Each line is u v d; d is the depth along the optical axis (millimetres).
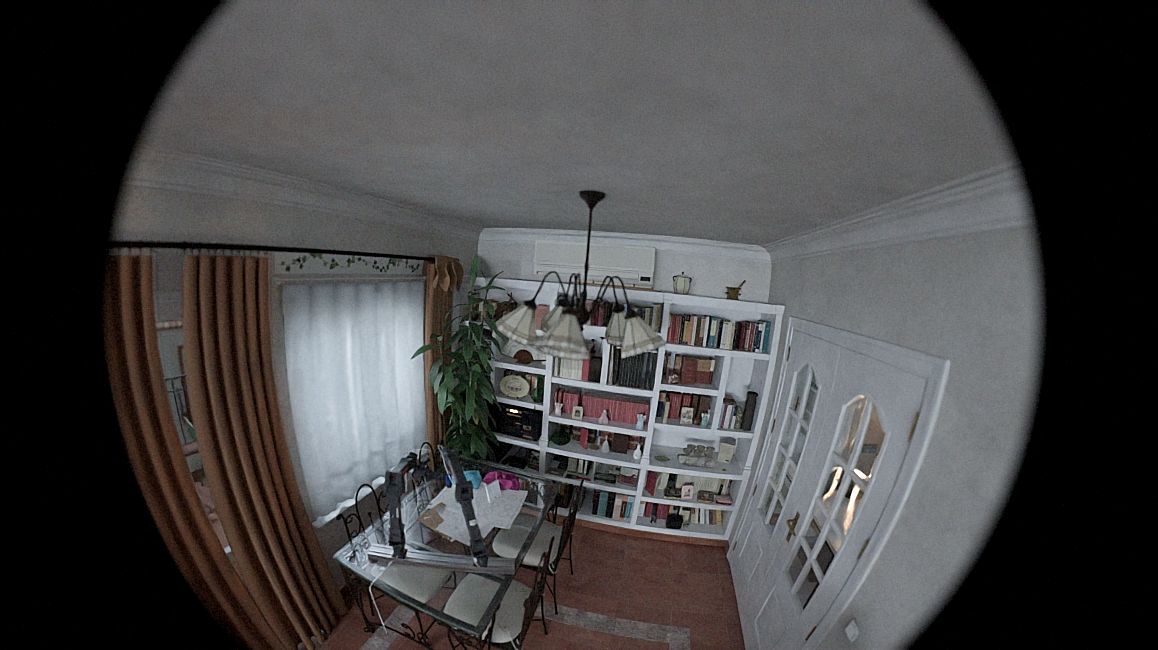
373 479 1876
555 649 1429
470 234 2866
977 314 538
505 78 540
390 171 1143
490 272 3056
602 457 2560
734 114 581
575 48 441
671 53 425
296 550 1126
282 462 1128
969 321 568
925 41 212
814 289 1667
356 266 1693
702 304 2285
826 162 689
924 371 737
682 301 2319
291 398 1291
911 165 540
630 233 2566
